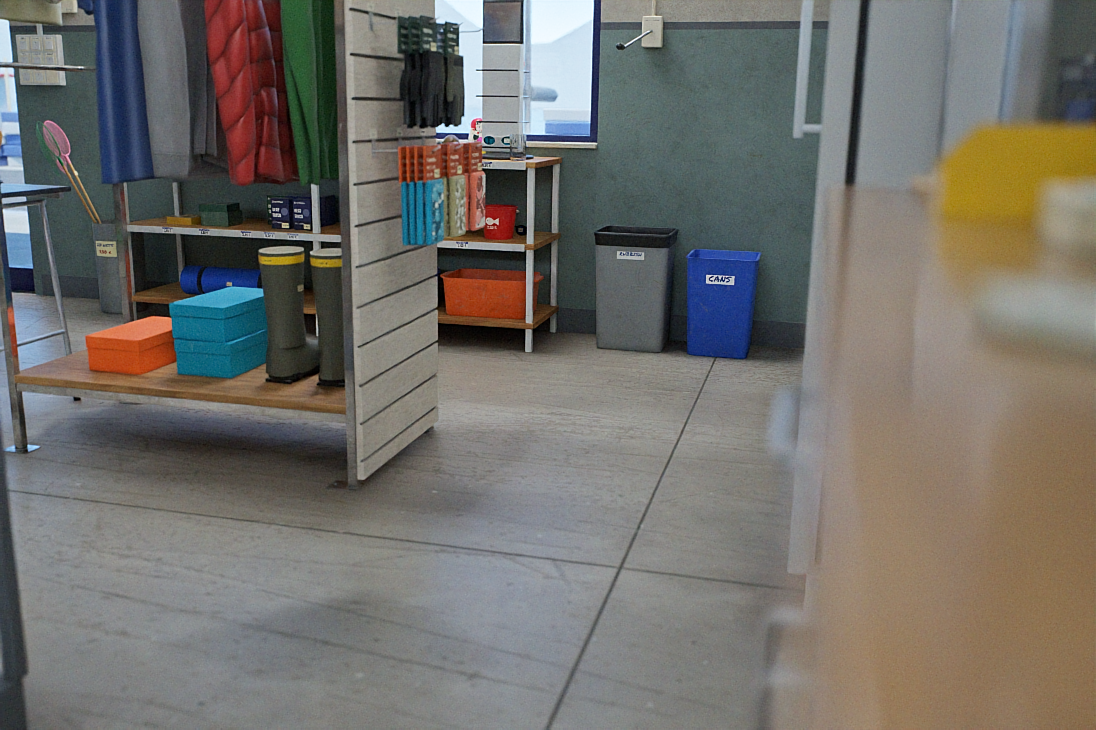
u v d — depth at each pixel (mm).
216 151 2962
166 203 5029
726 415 3416
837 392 258
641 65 4306
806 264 4312
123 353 2935
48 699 1740
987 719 120
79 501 2600
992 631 140
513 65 4190
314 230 4386
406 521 2506
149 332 3010
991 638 138
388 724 1684
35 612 2034
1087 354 303
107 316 4833
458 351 4249
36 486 2696
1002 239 578
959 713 121
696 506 2629
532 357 4167
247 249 4971
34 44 4974
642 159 4391
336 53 2457
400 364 2876
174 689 1775
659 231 4399
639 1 4252
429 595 2129
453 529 2463
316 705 1734
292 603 2087
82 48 4961
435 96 2510
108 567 2235
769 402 3576
